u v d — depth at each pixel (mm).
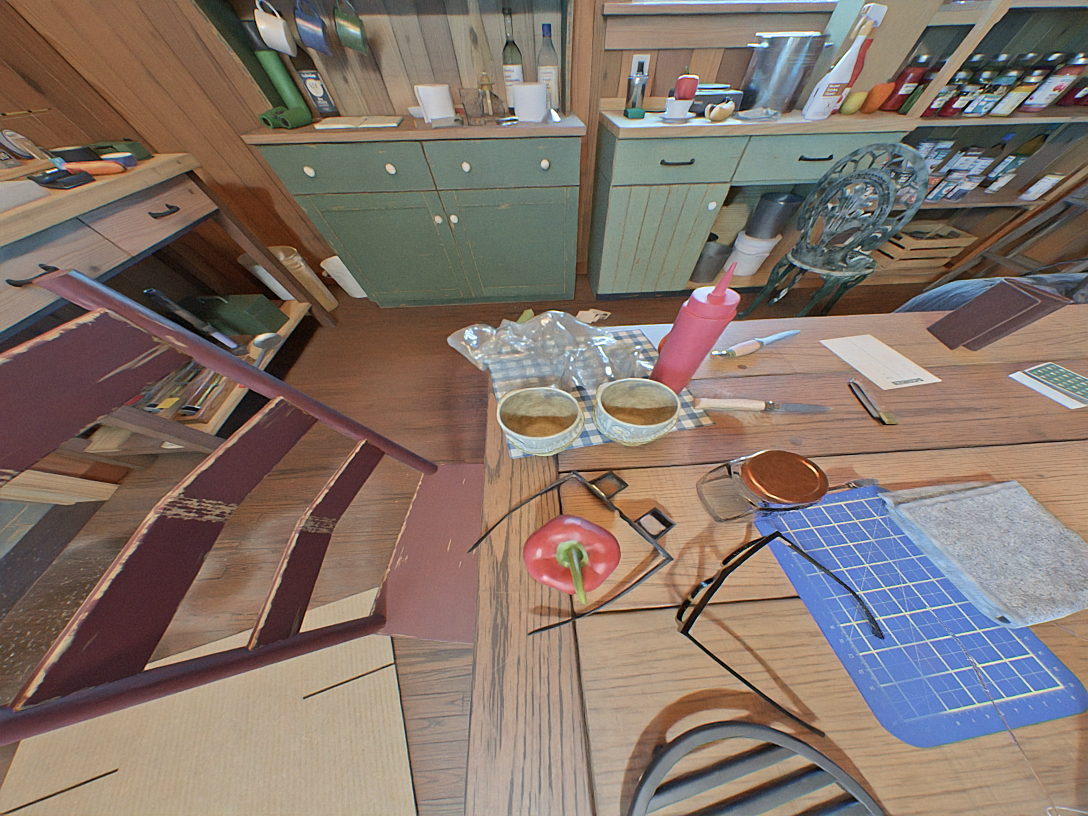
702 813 186
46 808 649
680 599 267
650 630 253
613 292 1789
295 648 356
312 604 888
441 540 580
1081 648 243
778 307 1838
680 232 1479
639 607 264
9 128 983
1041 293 396
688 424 387
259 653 321
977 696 224
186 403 1099
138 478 1154
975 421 386
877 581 272
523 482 339
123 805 651
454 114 1191
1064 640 246
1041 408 399
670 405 332
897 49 1113
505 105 1302
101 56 1120
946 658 238
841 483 311
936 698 224
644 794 187
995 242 1744
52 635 847
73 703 209
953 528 286
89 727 726
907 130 1152
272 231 1721
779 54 1081
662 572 280
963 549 274
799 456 242
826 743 212
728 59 1231
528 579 278
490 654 244
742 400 386
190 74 1173
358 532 1017
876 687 228
